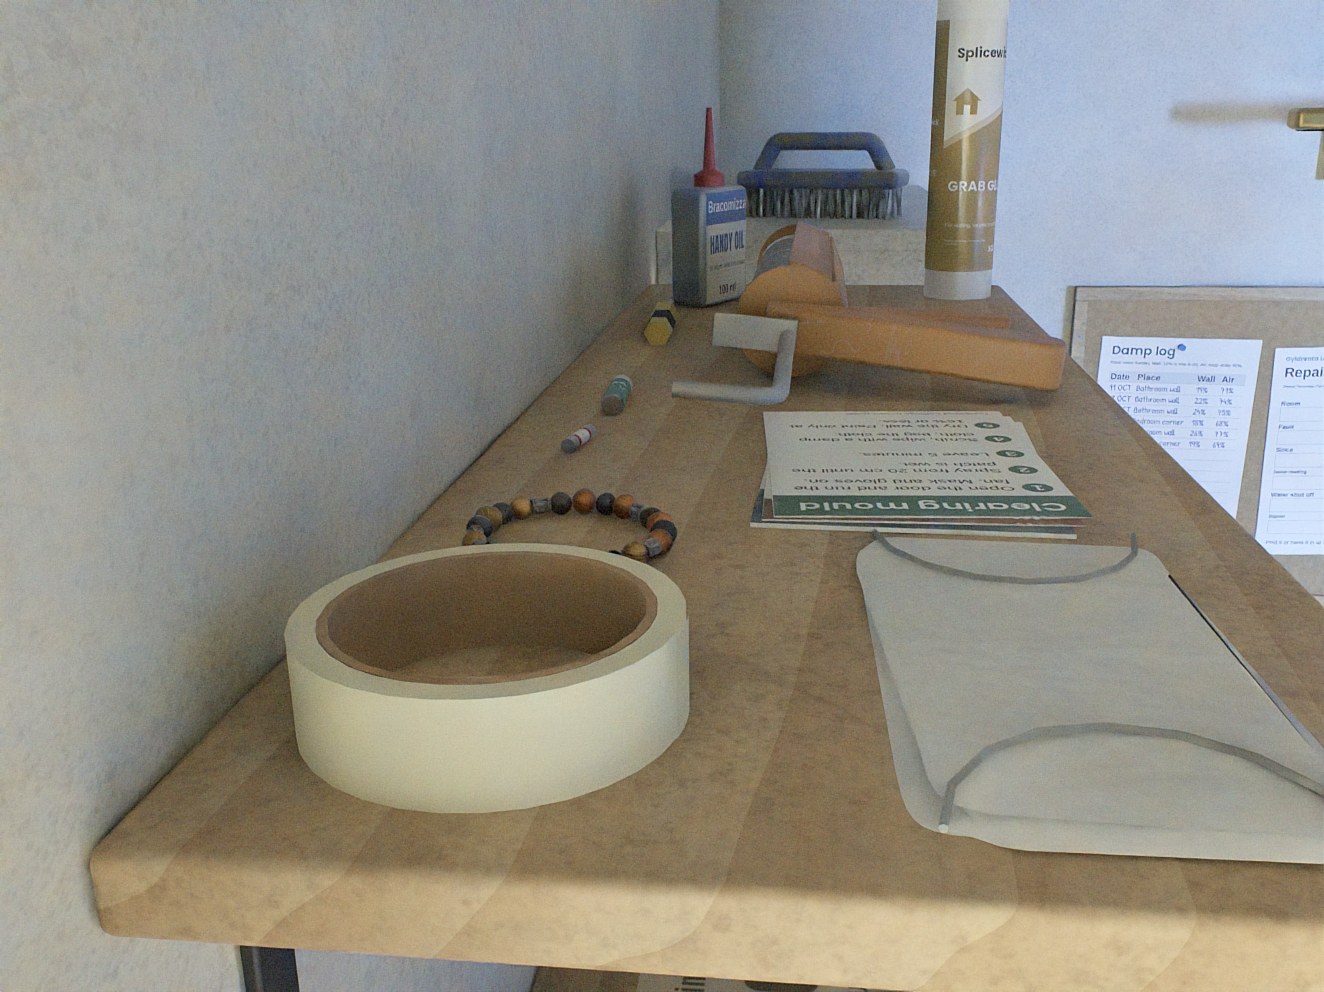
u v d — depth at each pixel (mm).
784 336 565
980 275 879
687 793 249
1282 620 328
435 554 314
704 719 279
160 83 256
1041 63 1595
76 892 233
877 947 217
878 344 579
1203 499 430
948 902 215
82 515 232
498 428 536
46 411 220
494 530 405
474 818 241
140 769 254
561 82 649
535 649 317
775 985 615
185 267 268
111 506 241
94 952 239
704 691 293
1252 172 1605
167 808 246
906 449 485
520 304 571
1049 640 309
